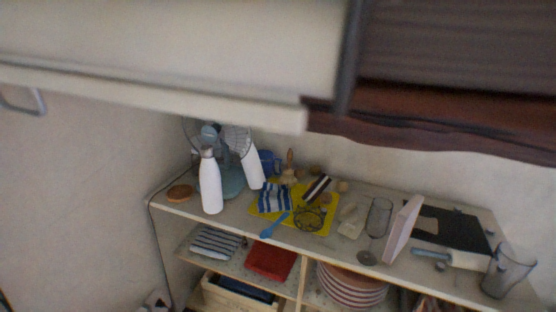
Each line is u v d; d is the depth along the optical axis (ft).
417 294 3.171
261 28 0.495
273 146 4.032
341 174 3.837
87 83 0.771
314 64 0.485
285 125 0.604
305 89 0.540
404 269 2.511
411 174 3.470
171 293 4.218
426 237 2.859
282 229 2.917
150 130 3.223
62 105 2.235
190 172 3.837
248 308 4.173
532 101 0.597
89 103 2.446
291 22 0.480
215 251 3.973
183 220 4.108
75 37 0.656
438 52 0.602
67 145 2.336
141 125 3.076
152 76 0.703
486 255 2.522
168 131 3.530
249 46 0.511
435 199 3.456
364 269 2.514
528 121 0.587
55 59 0.782
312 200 3.119
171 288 4.160
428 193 3.505
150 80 0.711
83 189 2.557
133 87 0.716
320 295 3.507
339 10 0.460
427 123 1.151
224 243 4.132
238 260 3.950
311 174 3.888
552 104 0.578
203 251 3.977
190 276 4.649
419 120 1.154
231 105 0.631
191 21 0.541
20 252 2.166
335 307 3.373
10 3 0.708
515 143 1.089
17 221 2.101
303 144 3.835
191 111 0.681
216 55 0.546
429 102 0.641
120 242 3.121
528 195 3.095
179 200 3.226
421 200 2.465
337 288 3.316
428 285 2.373
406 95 0.652
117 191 2.937
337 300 3.407
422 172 3.407
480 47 0.573
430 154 3.270
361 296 3.222
